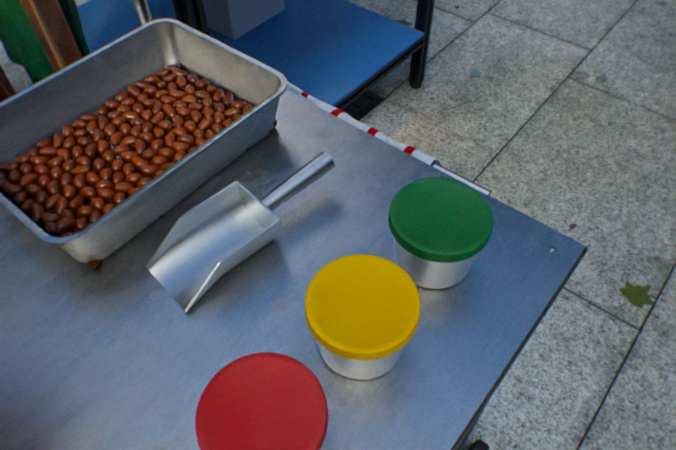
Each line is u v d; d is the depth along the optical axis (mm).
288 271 480
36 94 558
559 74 2028
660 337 1354
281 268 482
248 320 450
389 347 368
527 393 1270
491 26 2237
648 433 1209
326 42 1775
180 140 572
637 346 1340
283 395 349
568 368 1306
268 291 468
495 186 1680
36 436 394
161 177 471
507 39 2177
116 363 428
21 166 550
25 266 488
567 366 1309
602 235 1555
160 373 423
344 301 392
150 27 626
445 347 432
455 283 464
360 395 409
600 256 1510
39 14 915
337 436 390
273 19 1867
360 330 377
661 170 1711
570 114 1885
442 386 412
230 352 433
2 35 1269
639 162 1734
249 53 1744
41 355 434
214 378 356
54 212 527
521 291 464
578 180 1690
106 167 557
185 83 635
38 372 425
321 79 1652
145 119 598
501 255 487
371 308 388
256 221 514
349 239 501
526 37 2183
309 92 1613
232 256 451
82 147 570
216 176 555
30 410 406
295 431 334
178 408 405
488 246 494
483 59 2096
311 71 1678
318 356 429
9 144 556
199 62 633
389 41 1772
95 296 467
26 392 415
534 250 490
